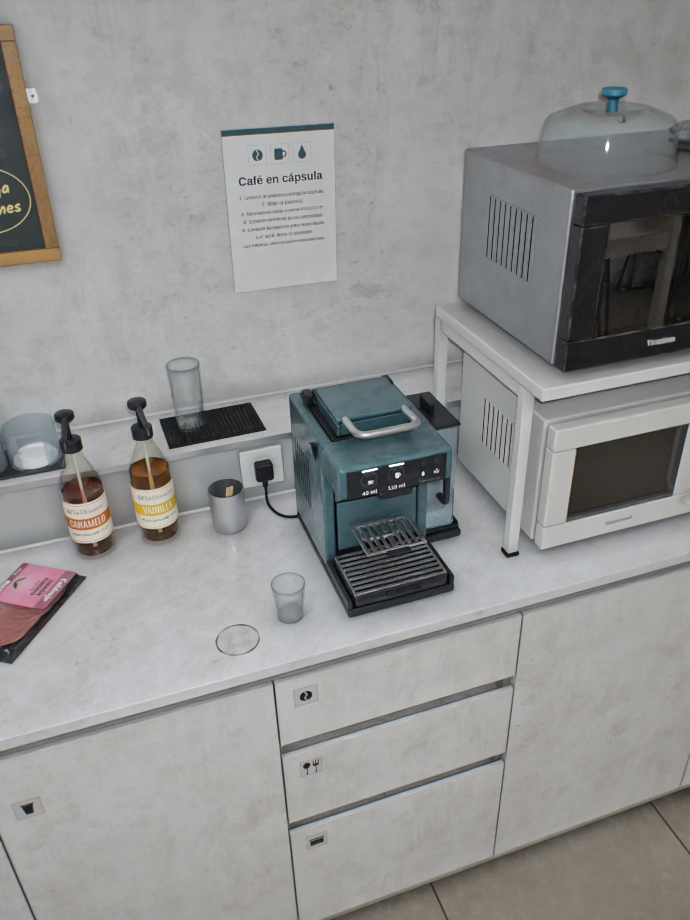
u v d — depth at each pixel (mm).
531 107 1577
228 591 1372
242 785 1369
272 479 1564
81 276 1448
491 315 1397
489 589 1362
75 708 1161
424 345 1768
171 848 1388
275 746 1348
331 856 1564
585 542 1466
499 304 1362
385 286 1664
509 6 1466
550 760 1660
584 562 1418
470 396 1575
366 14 1391
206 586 1385
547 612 1415
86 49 1277
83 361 1527
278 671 1233
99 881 1367
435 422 1372
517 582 1376
